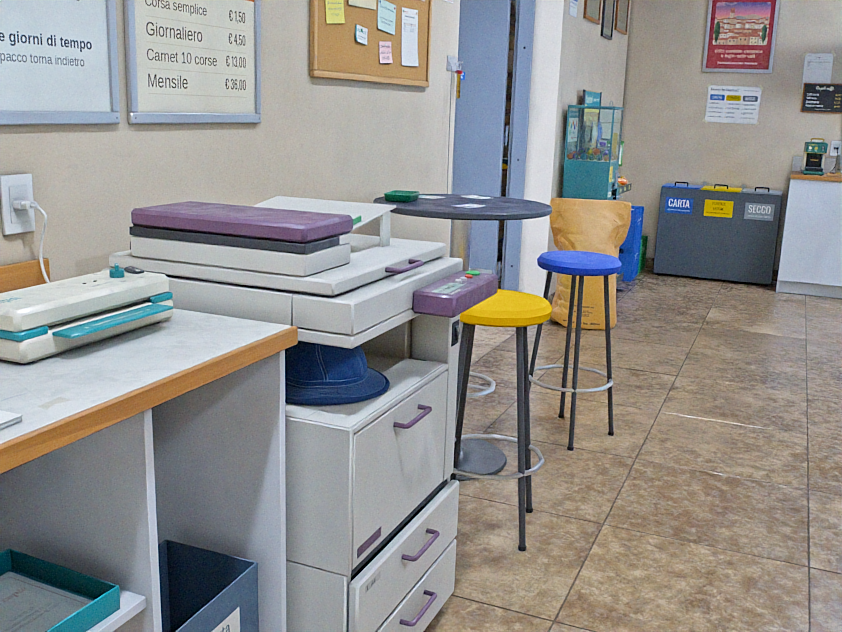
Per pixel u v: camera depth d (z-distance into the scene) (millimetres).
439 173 3839
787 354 5009
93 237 1973
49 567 1386
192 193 2280
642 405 4037
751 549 2713
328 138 2901
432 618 2195
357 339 1648
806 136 6974
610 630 2261
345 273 1704
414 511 2059
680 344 5146
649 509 2969
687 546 2720
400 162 3449
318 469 1720
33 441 1066
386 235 2045
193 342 1495
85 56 1872
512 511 2921
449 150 3914
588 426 3741
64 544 1424
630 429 3723
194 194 2288
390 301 1766
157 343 1481
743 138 7164
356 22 2955
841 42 6738
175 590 1807
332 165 2949
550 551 2662
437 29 3622
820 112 6884
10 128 1725
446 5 3677
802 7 6795
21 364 1338
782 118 7017
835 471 3344
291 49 2627
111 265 1829
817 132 6936
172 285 1770
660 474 3264
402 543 1939
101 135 1955
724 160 7257
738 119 7148
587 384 4322
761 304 6348
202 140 2291
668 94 7325
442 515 2167
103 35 1912
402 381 1966
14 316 1308
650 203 7568
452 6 3739
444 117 3812
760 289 6911
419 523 2026
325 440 1699
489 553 2638
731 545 2735
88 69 1885
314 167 2841
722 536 2792
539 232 5725
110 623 1302
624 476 3236
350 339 1630
